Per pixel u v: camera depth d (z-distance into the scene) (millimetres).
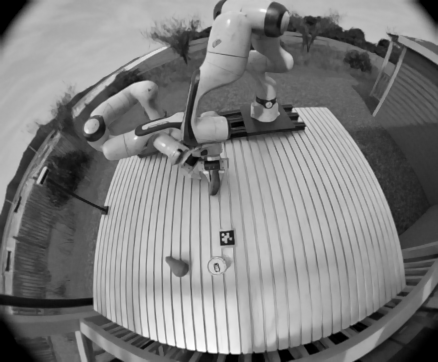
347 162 562
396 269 223
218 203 587
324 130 694
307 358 175
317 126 719
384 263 270
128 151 479
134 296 407
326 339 234
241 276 421
